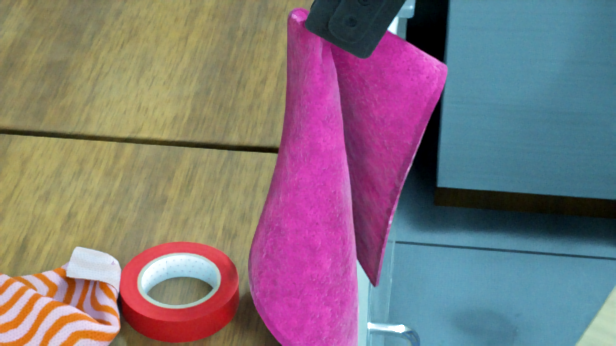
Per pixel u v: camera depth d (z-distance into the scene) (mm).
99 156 781
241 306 676
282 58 868
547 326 1548
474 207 1724
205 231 725
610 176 1587
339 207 594
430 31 2088
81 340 631
